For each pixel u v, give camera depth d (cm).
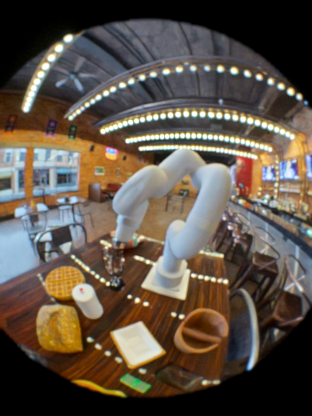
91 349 10.8
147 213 469.9
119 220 33.7
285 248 63.3
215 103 224.7
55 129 334.8
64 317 14.8
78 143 486.0
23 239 154.2
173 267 37.4
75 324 15.0
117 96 337.2
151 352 12.1
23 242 145.1
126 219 32.7
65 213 377.0
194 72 163.5
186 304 30.5
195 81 207.8
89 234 250.0
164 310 28.6
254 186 579.0
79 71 133.5
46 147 331.7
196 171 30.2
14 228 177.9
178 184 1307.7
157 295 35.5
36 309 14.7
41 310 13.1
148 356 10.4
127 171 956.7
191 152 28.7
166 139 922.0
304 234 37.1
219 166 21.4
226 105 211.9
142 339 16.5
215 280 40.8
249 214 199.7
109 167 755.4
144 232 293.2
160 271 39.5
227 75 121.4
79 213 261.7
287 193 229.8
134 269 49.8
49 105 240.8
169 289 37.5
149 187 26.9
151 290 37.5
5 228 156.3
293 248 48.5
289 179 205.2
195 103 258.3
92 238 234.3
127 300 32.2
